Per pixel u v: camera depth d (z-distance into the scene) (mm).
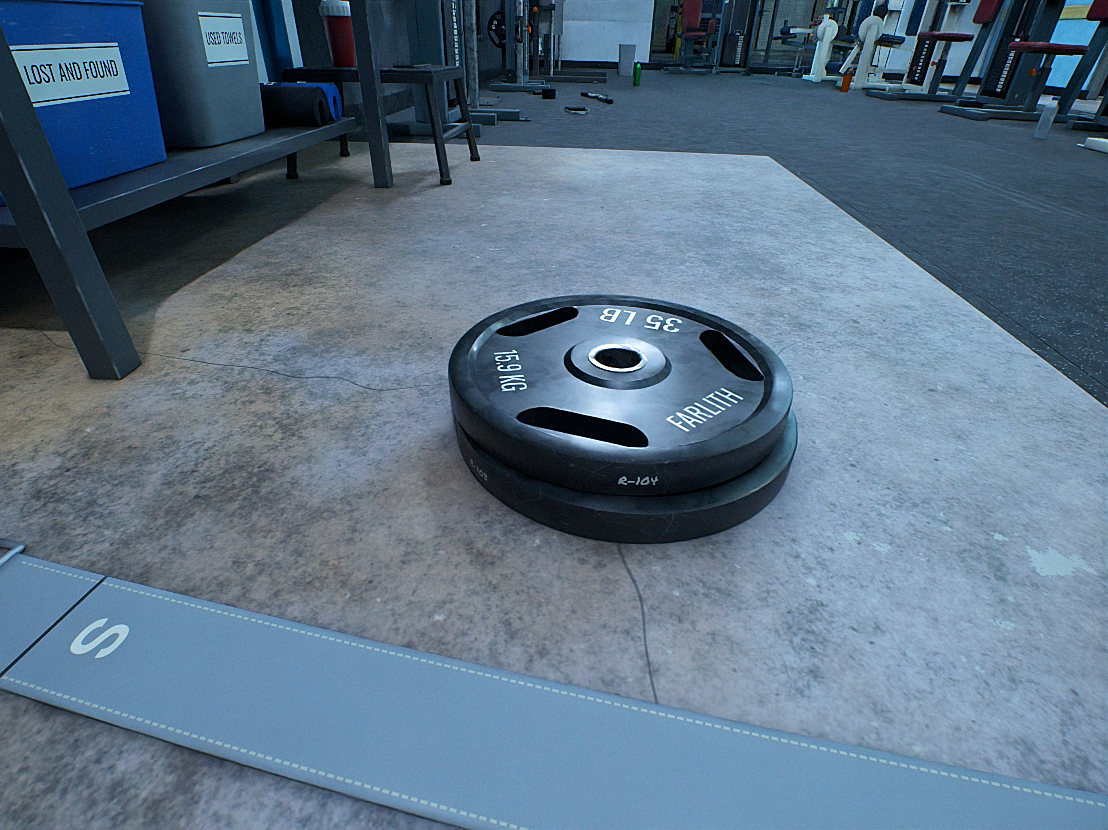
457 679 395
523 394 581
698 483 507
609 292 1012
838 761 353
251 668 398
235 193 1586
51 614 429
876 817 327
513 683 394
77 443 618
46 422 650
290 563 485
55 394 700
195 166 960
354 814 329
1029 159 2438
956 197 1739
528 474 525
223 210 1433
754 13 7689
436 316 912
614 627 439
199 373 749
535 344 675
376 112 1542
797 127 3089
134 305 931
